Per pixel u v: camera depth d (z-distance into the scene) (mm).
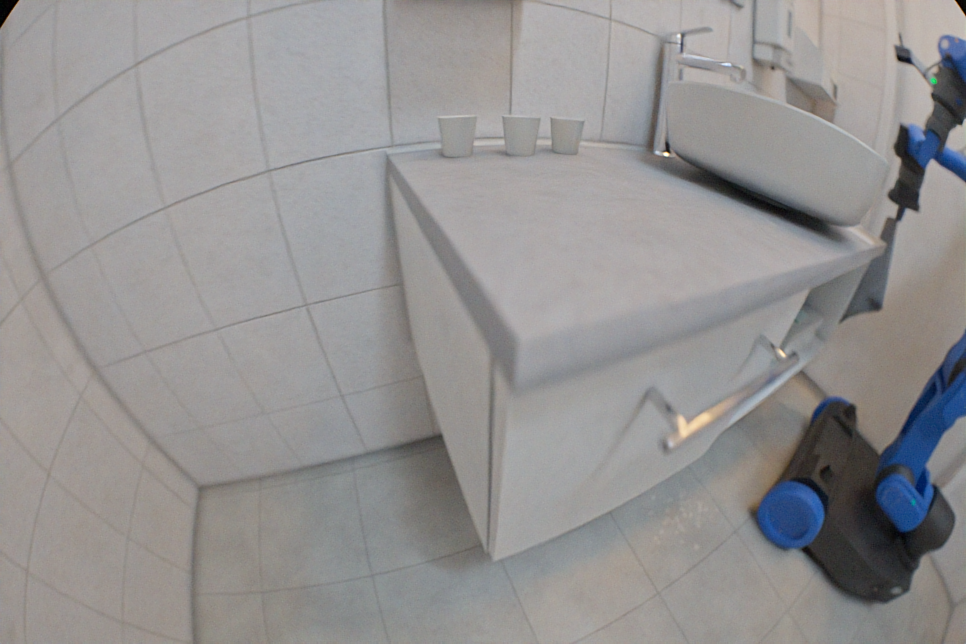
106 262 327
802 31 403
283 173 414
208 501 691
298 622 503
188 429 598
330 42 321
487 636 528
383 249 558
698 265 168
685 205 271
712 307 156
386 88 397
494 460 209
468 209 224
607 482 301
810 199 255
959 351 207
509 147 408
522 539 324
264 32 270
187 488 656
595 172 349
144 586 331
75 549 193
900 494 328
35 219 183
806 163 230
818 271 214
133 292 385
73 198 230
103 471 355
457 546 691
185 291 440
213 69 268
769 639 396
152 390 502
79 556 195
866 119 465
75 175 213
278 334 571
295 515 713
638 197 273
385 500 775
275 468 787
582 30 413
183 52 224
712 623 481
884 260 490
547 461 211
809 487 536
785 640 375
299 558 627
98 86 162
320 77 350
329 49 328
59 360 286
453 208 226
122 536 339
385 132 439
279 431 714
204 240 412
